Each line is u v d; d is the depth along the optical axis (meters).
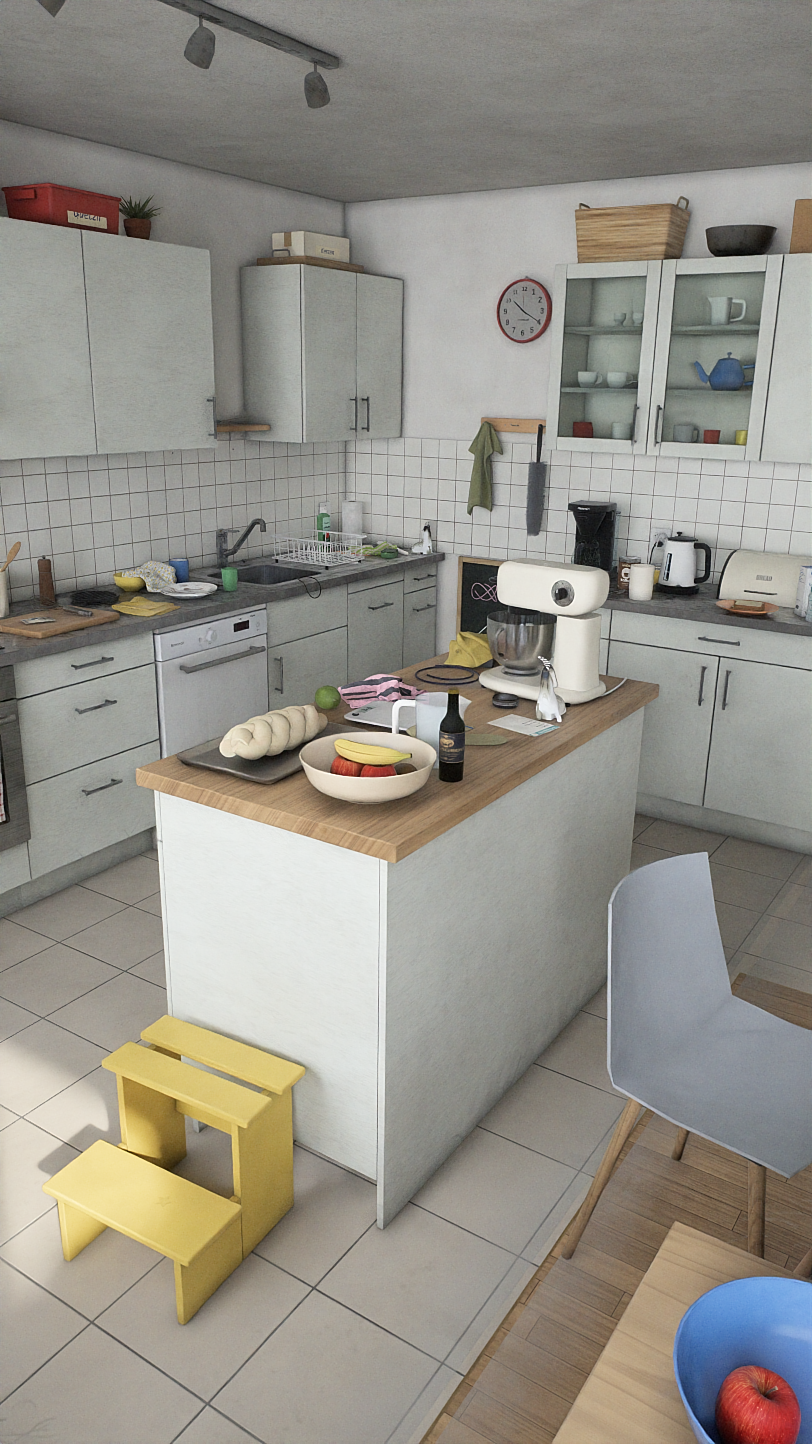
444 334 4.929
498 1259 2.163
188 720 3.945
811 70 2.798
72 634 3.427
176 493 4.467
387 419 5.058
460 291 4.830
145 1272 2.116
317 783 2.062
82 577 4.133
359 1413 1.835
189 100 3.221
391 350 4.983
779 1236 2.236
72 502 4.027
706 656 4.026
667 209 3.974
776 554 4.195
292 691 4.461
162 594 4.084
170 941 2.382
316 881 2.079
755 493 4.329
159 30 2.575
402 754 2.111
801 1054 2.093
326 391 4.638
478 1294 2.079
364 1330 1.996
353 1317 2.023
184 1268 1.964
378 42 2.635
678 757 4.194
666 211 3.979
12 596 3.881
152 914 3.524
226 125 3.531
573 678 2.775
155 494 4.370
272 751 2.304
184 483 4.494
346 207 5.044
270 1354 1.943
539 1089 2.687
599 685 2.837
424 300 4.941
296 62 2.814
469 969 2.352
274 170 4.279
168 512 4.449
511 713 2.694
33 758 3.392
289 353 4.512
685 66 2.784
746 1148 1.805
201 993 2.368
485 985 2.441
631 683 2.986
